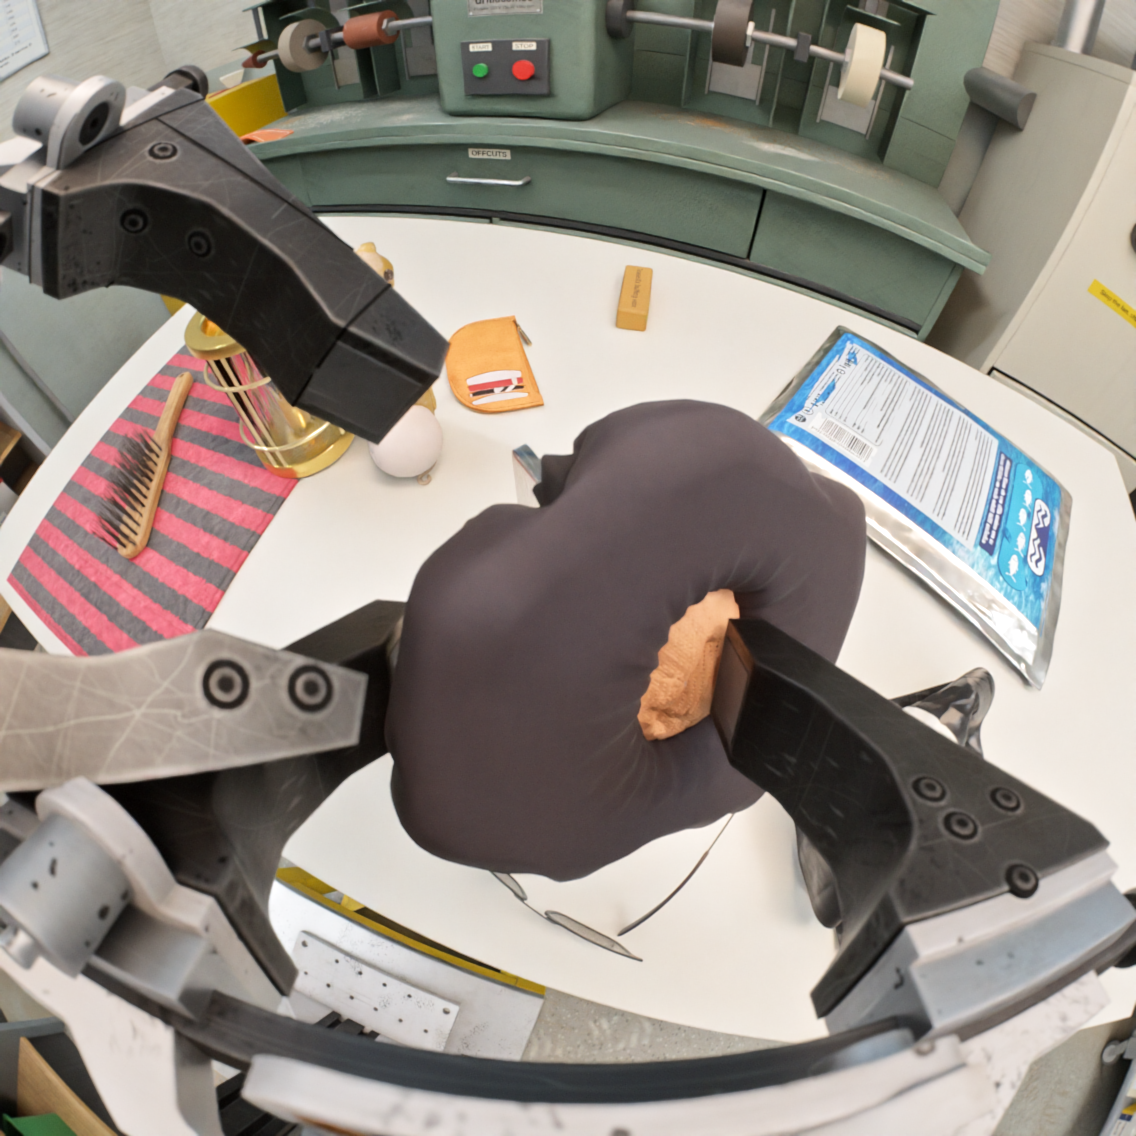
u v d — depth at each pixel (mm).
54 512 430
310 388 82
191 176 54
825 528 116
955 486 407
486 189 854
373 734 94
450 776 85
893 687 352
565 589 82
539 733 90
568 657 87
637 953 270
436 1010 409
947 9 396
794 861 295
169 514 423
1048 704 335
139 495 415
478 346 507
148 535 405
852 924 56
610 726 101
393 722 89
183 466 452
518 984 452
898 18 477
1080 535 426
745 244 785
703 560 96
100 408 518
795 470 103
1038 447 490
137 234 56
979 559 371
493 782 89
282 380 82
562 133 682
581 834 109
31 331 1048
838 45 555
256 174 62
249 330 77
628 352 525
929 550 383
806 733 82
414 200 915
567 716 92
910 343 568
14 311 943
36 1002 542
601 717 98
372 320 73
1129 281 413
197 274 68
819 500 110
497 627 79
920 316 744
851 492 126
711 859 299
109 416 508
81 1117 309
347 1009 400
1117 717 319
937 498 400
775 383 508
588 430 98
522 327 545
